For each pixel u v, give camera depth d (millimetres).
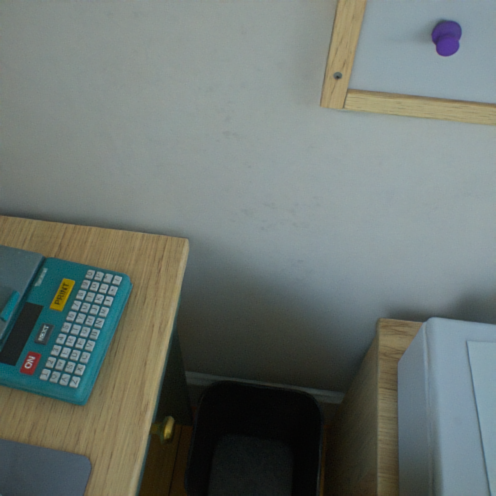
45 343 626
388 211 687
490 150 583
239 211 727
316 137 601
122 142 648
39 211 790
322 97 535
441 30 460
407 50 487
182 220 761
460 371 633
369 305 885
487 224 682
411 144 591
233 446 1328
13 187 750
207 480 1285
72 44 542
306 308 921
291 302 911
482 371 632
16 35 542
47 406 626
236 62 534
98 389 637
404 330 839
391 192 658
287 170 650
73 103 607
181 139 631
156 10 499
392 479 728
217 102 579
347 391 1109
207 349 1117
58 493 575
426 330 684
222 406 1216
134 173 692
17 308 656
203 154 647
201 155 649
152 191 717
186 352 1145
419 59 493
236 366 1171
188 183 694
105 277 672
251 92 562
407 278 806
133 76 565
